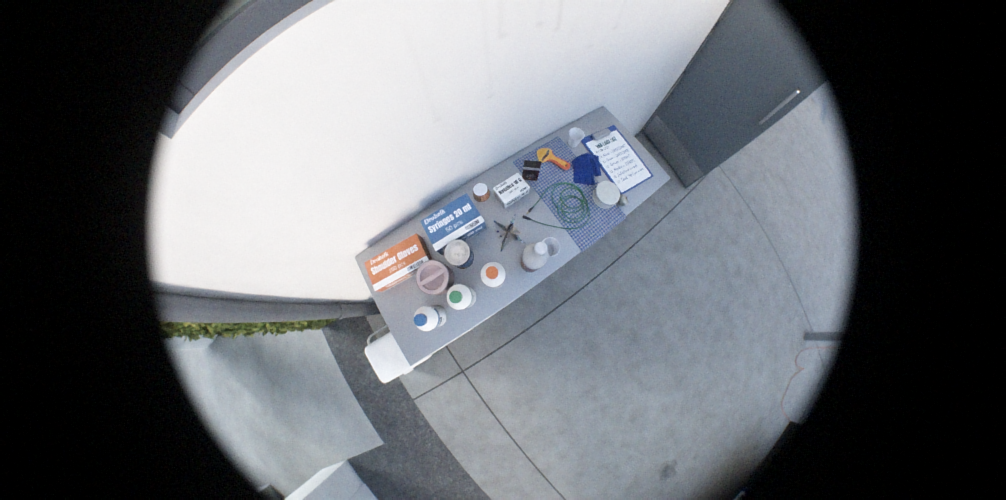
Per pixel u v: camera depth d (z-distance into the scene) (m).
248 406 1.324
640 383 1.446
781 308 1.514
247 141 0.302
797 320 1.458
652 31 0.730
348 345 1.551
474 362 1.529
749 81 0.928
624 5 0.543
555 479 1.254
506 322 1.606
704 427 1.285
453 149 0.755
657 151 1.982
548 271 0.881
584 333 1.571
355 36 0.301
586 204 0.947
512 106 0.737
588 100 0.980
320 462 1.237
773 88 0.809
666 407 1.374
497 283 0.731
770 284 1.591
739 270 1.648
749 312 1.535
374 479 1.231
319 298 0.989
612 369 1.489
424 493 1.215
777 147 2.057
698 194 1.858
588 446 1.326
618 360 1.505
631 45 0.757
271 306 0.680
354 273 1.027
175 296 0.320
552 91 0.781
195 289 0.396
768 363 1.378
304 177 0.464
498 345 1.562
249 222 0.427
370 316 1.617
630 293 1.639
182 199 0.252
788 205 1.822
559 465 1.289
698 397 1.371
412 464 1.292
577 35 0.586
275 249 0.559
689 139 1.596
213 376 1.366
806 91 0.632
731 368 1.412
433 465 1.296
